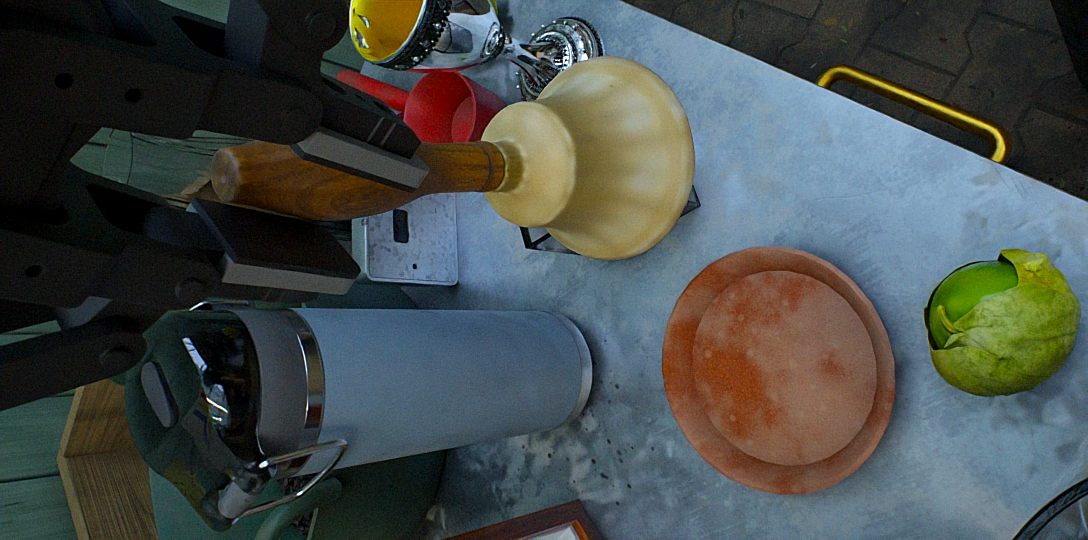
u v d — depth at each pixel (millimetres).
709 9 1430
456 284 562
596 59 276
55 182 110
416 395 347
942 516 324
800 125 385
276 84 124
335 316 341
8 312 137
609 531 444
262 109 125
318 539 448
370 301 536
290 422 298
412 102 553
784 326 375
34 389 129
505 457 509
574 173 233
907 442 336
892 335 345
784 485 353
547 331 439
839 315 357
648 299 440
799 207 382
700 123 427
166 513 605
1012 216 316
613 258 285
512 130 237
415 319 373
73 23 98
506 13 552
